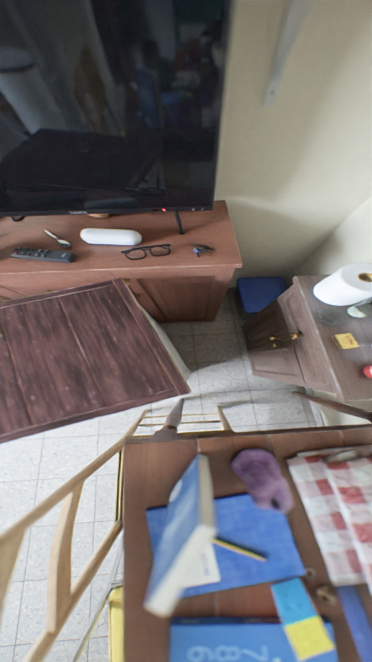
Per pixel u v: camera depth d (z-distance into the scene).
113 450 0.595
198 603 0.336
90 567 0.462
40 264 0.514
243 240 0.830
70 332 0.465
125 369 0.434
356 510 0.348
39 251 0.506
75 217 0.579
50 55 0.255
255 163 0.507
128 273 0.554
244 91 0.370
